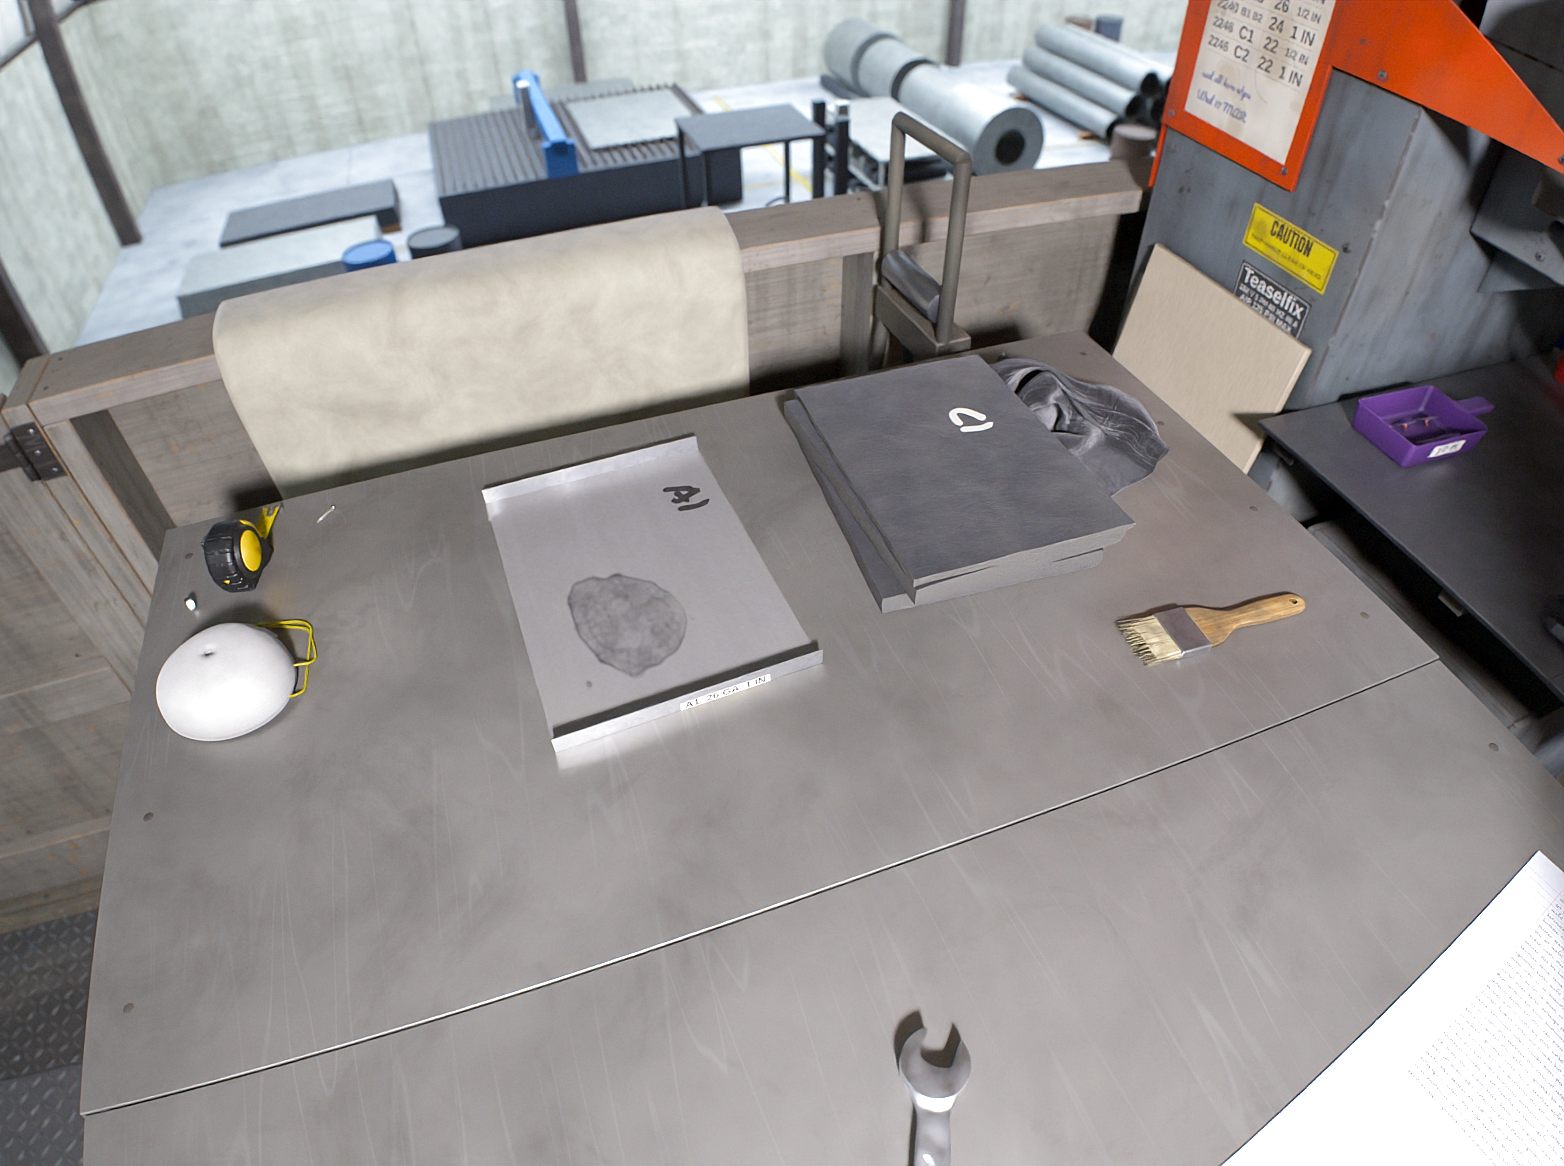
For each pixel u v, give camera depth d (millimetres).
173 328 1149
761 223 1320
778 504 972
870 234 1309
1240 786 716
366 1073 567
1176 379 1369
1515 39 860
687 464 1023
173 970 612
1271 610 840
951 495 880
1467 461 1105
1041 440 944
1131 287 1466
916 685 794
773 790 720
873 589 860
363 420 1203
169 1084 555
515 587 886
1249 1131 535
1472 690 1115
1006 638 832
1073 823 696
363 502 984
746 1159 534
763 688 794
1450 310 1157
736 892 660
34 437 1061
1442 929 622
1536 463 1104
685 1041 586
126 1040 574
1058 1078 565
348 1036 584
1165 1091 556
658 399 1345
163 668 757
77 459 1108
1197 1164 523
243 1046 576
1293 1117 538
